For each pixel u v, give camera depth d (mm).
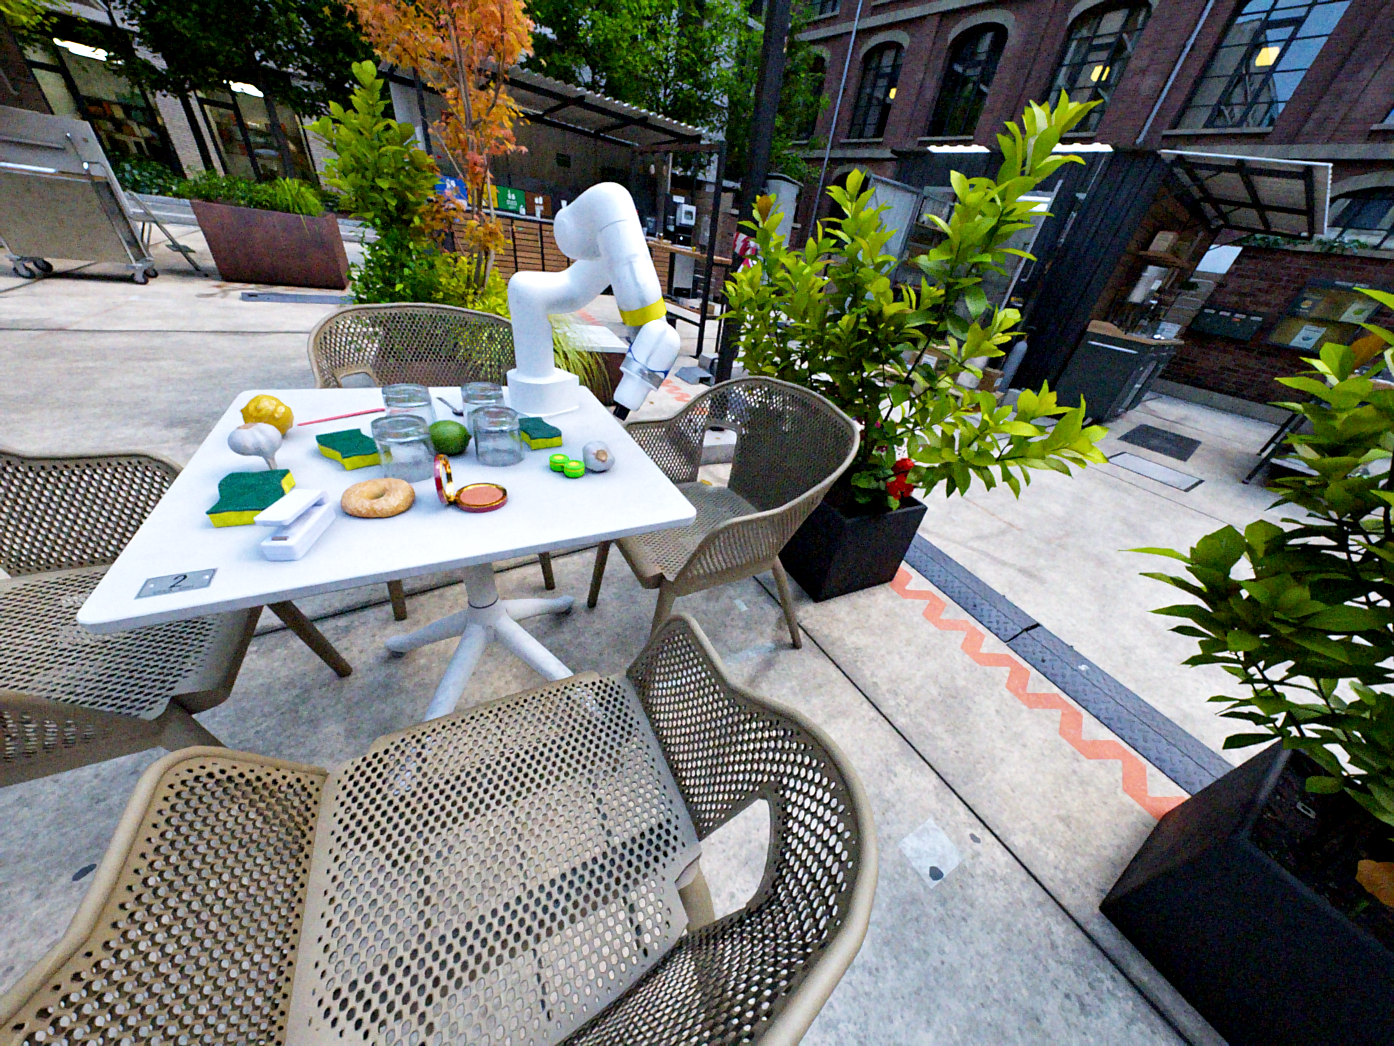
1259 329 6590
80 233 3670
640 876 567
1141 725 1415
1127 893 950
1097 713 1470
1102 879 1060
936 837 1083
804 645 1545
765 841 1021
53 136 4208
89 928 325
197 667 708
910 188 5897
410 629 1359
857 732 1291
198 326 3315
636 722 738
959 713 1401
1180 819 1075
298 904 491
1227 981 833
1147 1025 855
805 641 1561
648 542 1219
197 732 686
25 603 756
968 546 2285
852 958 259
